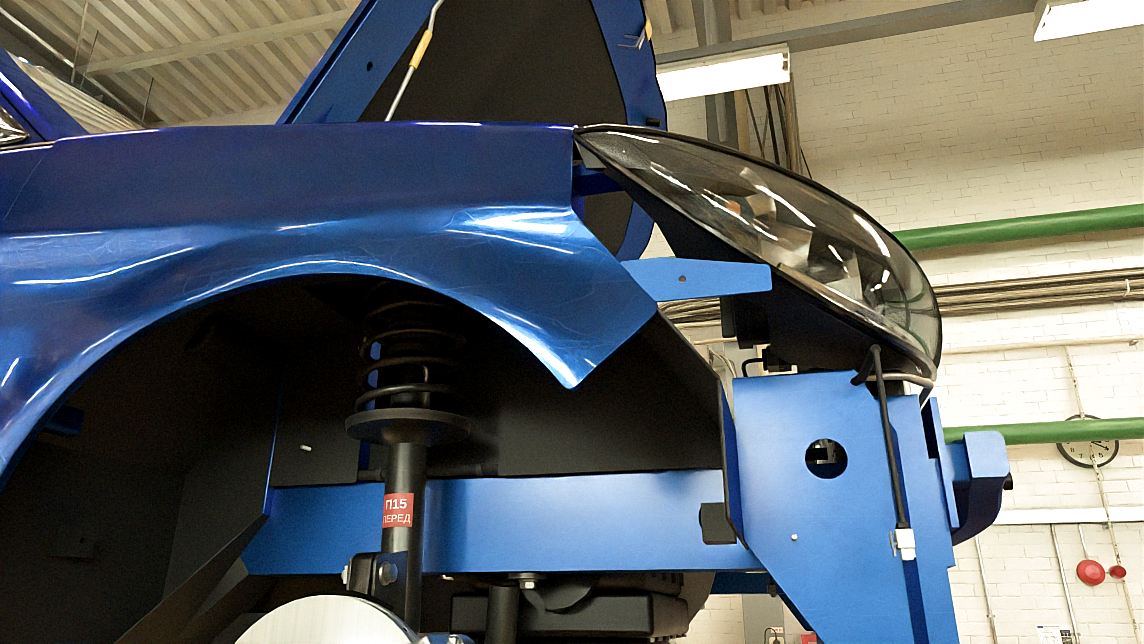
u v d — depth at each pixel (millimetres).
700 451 947
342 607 754
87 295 845
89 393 935
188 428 1091
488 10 1400
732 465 720
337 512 1063
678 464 949
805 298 729
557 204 756
